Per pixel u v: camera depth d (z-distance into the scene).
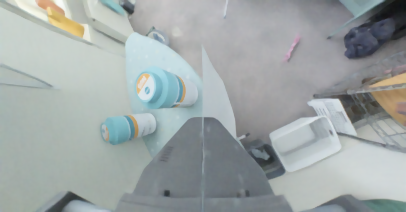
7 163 0.142
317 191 0.482
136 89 0.167
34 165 0.153
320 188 0.485
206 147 0.065
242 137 1.035
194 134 0.077
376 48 0.554
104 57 0.444
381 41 0.555
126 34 1.157
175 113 0.318
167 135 0.338
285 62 0.866
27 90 0.186
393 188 0.352
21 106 0.172
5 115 0.158
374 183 0.376
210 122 0.092
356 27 0.607
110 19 0.999
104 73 0.408
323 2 0.691
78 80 0.297
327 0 0.680
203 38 1.127
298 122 0.784
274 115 0.938
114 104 0.387
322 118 0.643
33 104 0.183
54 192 0.154
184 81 0.219
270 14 0.863
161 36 1.251
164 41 1.241
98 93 0.347
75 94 0.273
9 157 0.144
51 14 0.344
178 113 0.314
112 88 0.412
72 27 0.399
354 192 0.380
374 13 0.604
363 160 0.460
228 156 0.059
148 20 1.413
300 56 0.814
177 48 1.260
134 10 1.527
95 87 0.346
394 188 0.351
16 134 0.155
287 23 0.820
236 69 1.030
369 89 0.381
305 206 0.453
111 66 0.460
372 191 0.361
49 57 0.242
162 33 1.239
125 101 0.441
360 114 0.586
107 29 0.937
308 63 0.796
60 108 0.222
